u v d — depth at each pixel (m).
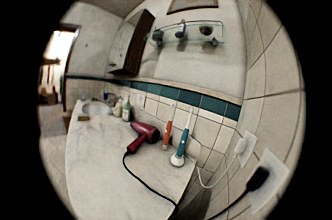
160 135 0.494
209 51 0.339
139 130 0.431
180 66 0.434
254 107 0.158
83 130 0.270
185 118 0.426
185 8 0.347
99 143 0.268
